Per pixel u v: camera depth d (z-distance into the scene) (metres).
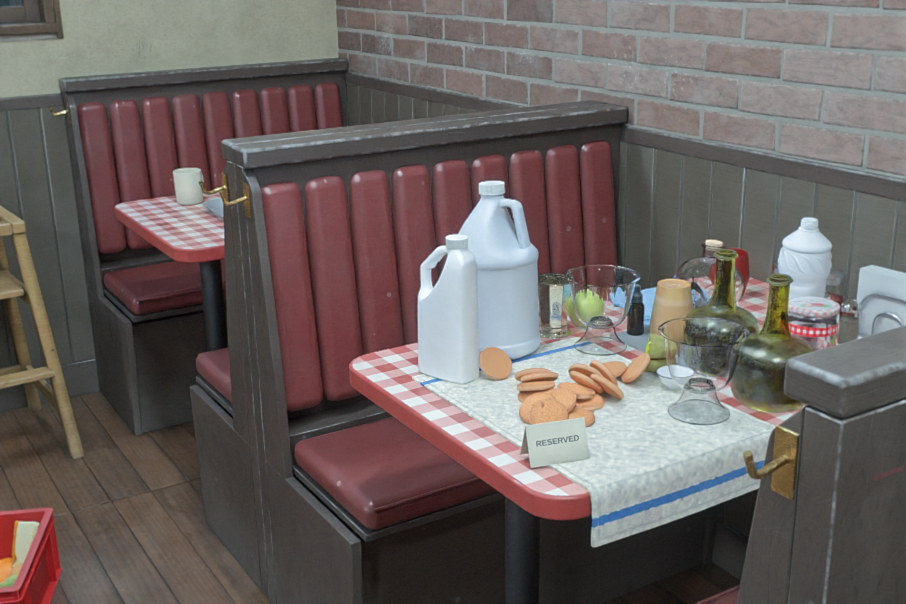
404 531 2.184
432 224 2.461
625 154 2.715
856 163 2.131
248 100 3.774
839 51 2.123
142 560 2.759
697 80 2.460
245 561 2.683
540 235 2.614
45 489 3.132
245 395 2.457
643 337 2.054
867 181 2.113
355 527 2.104
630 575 2.573
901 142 2.037
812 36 2.170
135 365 3.386
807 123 2.220
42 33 3.446
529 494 1.497
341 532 2.116
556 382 1.851
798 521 1.068
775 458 1.076
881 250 2.117
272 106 3.821
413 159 2.422
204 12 3.695
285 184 2.268
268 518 2.471
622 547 2.533
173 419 3.531
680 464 1.562
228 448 2.638
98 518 2.967
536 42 2.950
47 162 3.541
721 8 2.363
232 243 2.350
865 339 1.091
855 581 1.077
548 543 2.404
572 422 1.571
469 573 2.304
